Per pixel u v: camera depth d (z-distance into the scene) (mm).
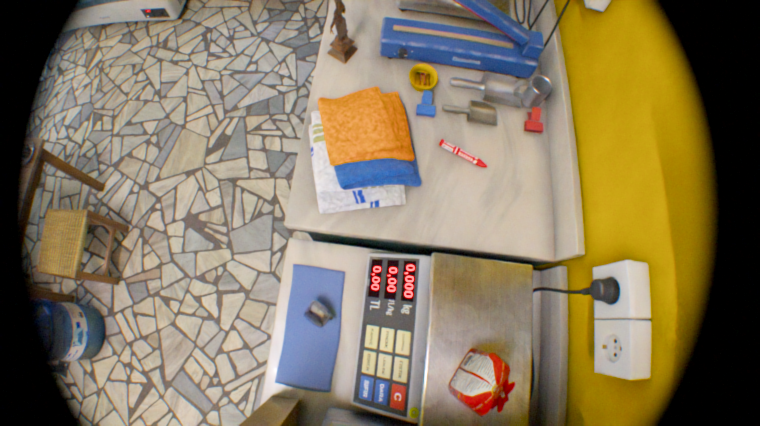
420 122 726
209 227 1529
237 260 1487
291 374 628
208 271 1470
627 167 477
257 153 1642
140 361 1345
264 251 1500
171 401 1301
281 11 1923
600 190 544
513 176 692
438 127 723
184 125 1686
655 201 411
